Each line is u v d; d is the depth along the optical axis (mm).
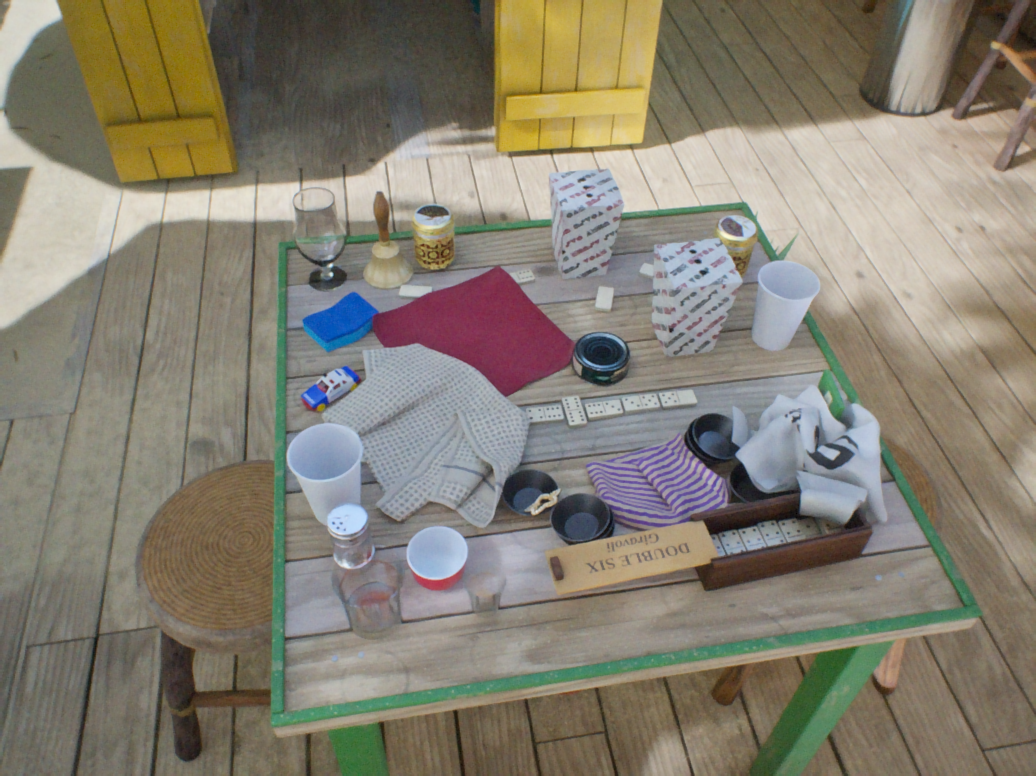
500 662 1027
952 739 1721
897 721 1745
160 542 1449
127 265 2613
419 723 1719
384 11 3755
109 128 2680
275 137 3088
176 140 2750
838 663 1256
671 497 1161
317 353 1357
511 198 2879
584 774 1662
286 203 2833
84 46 2511
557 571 1032
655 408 1288
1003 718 1751
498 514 1165
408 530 1145
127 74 2593
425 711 1005
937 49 3080
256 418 2228
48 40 3520
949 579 1115
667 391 1319
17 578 1911
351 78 3374
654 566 1051
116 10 2459
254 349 2391
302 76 3374
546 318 1419
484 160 3022
